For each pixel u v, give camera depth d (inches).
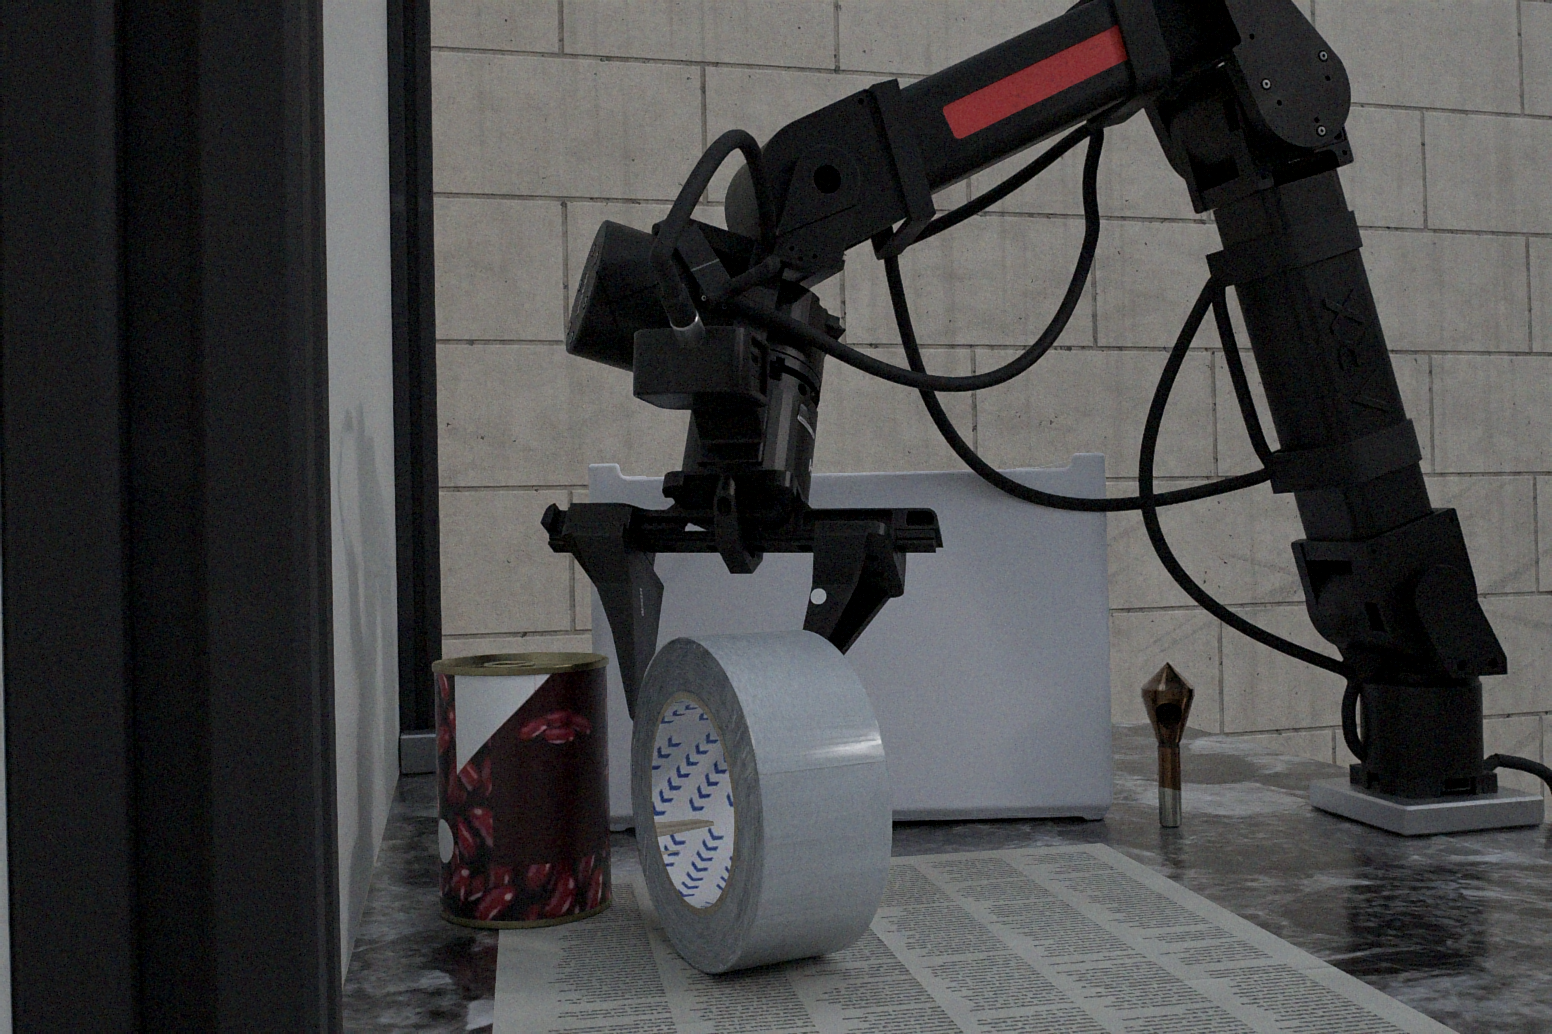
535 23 77.78
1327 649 89.31
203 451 5.72
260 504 5.76
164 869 5.90
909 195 25.14
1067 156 85.44
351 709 22.69
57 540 5.59
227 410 5.73
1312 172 28.78
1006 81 26.03
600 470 30.00
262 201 5.77
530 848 22.81
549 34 77.96
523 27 77.62
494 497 76.87
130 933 5.69
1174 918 22.50
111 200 5.69
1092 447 85.55
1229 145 27.99
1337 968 19.79
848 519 23.55
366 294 28.53
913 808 29.96
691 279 24.14
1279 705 88.41
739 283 23.80
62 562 5.59
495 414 76.95
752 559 24.09
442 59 76.53
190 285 5.76
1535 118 93.86
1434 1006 18.13
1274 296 28.32
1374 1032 17.25
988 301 84.05
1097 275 85.80
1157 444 86.61
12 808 5.57
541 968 20.67
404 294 39.20
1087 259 28.18
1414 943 20.85
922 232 28.12
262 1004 5.73
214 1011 5.70
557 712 23.03
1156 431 29.19
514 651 77.00
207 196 5.73
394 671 36.83
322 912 6.06
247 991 5.72
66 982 5.57
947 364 83.35
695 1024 18.17
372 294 30.55
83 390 5.62
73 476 5.60
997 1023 17.94
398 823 31.48
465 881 22.98
